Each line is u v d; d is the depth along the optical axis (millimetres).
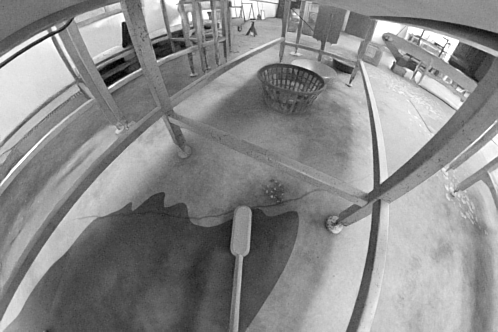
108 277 375
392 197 263
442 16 97
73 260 380
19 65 747
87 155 710
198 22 829
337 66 1427
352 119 898
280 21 4318
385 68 1861
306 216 540
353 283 385
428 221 473
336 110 948
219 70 662
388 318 287
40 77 1075
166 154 711
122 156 704
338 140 776
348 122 876
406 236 453
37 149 406
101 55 1236
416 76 2038
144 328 297
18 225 390
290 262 447
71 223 469
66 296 290
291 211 553
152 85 410
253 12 3949
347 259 436
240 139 443
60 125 482
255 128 816
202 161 687
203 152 718
